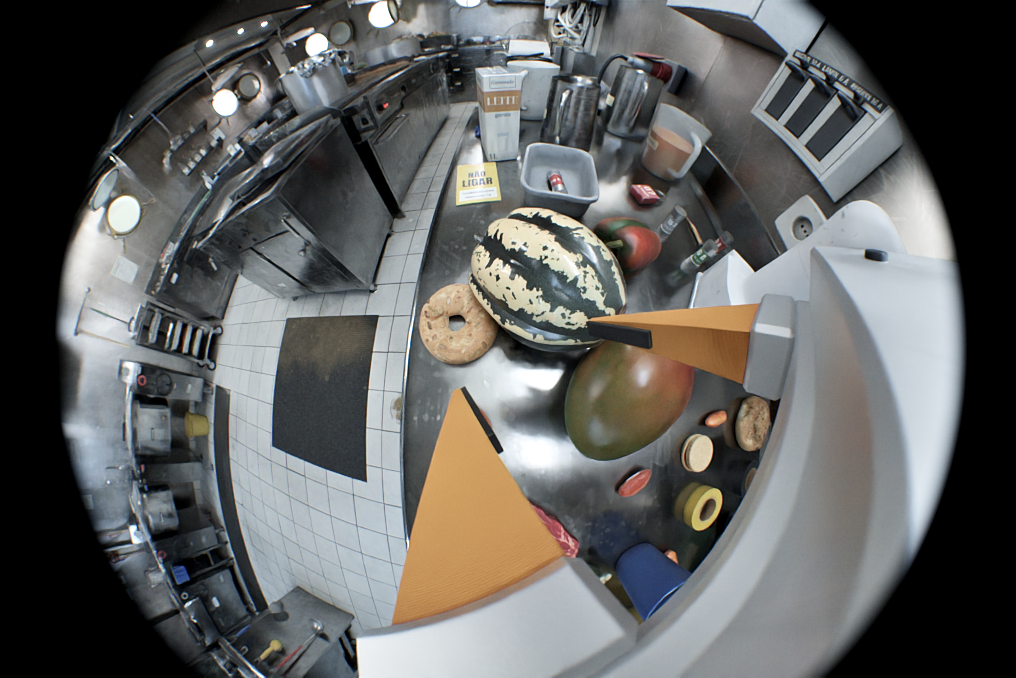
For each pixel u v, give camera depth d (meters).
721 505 0.190
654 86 0.223
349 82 0.785
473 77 1.635
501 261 0.154
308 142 0.417
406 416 0.223
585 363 0.176
